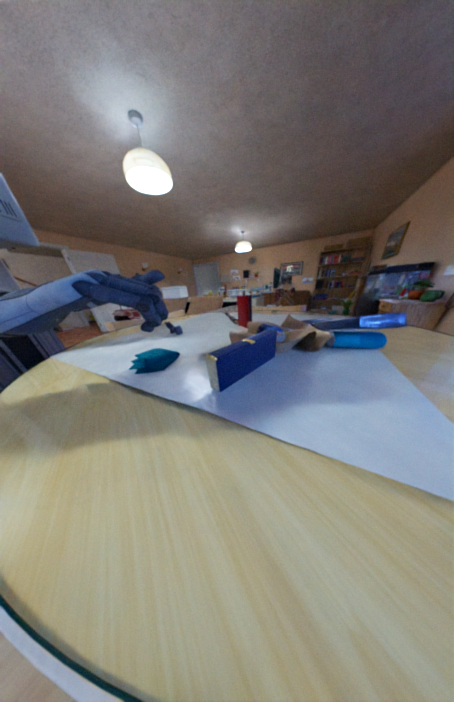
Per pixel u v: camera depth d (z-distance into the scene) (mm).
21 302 130
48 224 2310
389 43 730
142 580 95
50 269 4070
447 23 682
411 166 1541
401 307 1321
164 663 73
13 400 274
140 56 726
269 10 625
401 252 2062
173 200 1884
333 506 122
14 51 691
